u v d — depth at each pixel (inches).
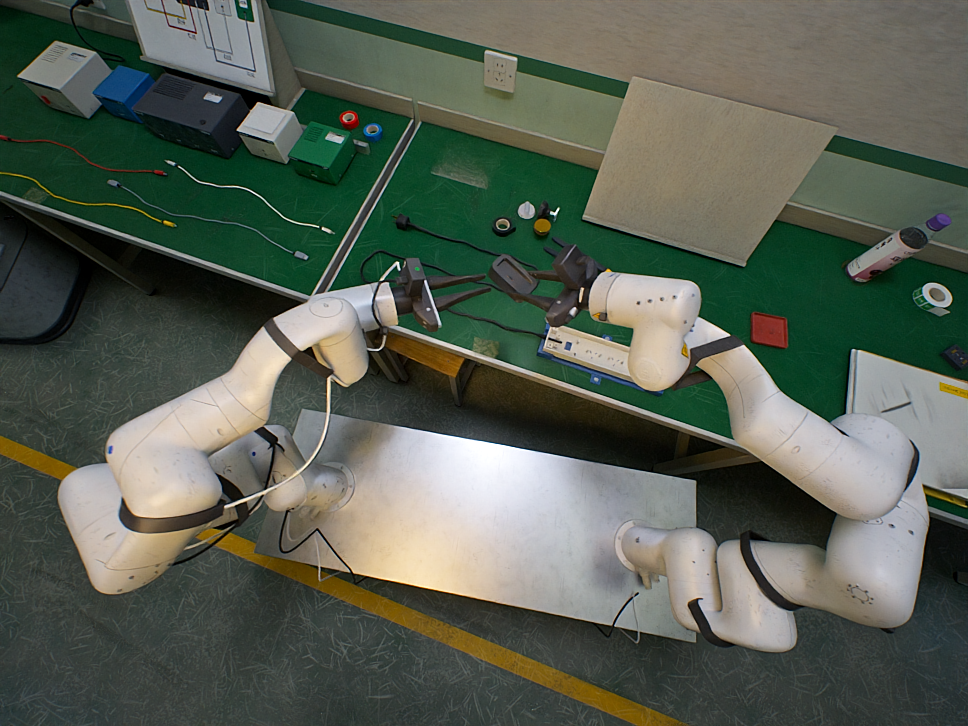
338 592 58.11
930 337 40.00
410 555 39.33
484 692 54.26
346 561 39.11
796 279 42.12
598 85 38.95
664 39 33.79
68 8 52.39
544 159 47.35
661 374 21.23
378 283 23.81
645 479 41.90
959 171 34.99
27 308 65.09
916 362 39.09
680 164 38.45
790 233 44.07
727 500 62.77
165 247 42.90
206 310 73.16
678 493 41.45
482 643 56.13
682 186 39.55
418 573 38.80
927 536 61.21
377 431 43.38
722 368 23.14
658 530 34.11
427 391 68.33
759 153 36.13
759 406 19.73
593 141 44.47
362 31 42.23
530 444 65.46
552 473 42.04
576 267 23.05
